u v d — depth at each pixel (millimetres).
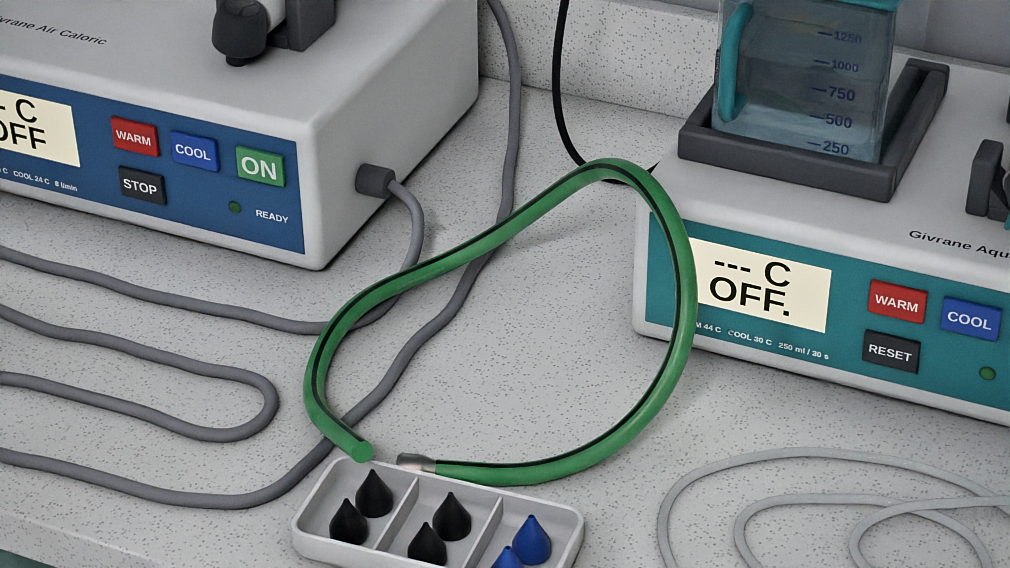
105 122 1354
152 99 1326
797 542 1133
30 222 1420
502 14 1520
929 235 1181
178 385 1260
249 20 1320
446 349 1289
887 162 1210
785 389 1251
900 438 1210
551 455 1199
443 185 1457
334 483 1167
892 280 1180
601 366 1273
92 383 1262
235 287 1350
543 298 1336
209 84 1332
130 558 1133
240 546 1134
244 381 1256
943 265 1162
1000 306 1158
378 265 1371
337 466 1165
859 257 1182
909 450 1201
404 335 1303
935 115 1300
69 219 1423
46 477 1186
